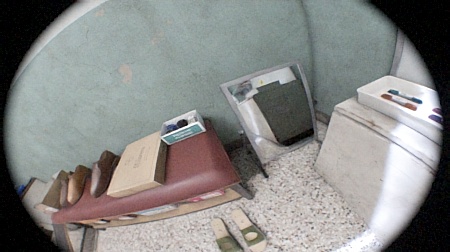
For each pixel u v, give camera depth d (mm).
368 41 262
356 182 292
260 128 598
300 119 615
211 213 604
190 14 332
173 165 399
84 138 537
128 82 448
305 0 320
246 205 587
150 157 408
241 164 811
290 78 510
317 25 394
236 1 322
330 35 383
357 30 265
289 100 557
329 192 484
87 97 421
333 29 347
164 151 460
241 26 405
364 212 271
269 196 587
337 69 486
